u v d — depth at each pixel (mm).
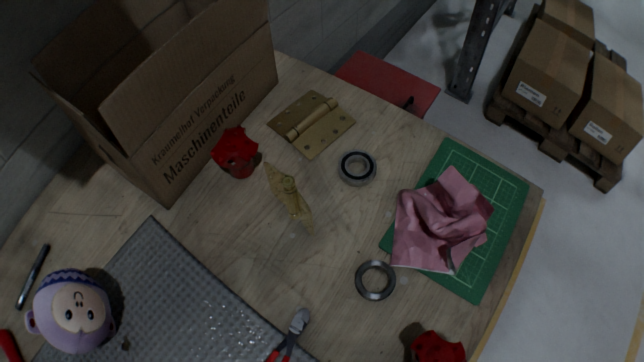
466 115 1785
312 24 1210
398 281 528
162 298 520
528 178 1605
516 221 564
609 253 1398
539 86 1465
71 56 490
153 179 520
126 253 555
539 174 1613
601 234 1447
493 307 500
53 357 463
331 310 511
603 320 1251
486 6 1343
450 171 513
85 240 566
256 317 508
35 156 571
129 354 476
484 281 518
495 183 596
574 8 1690
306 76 724
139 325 499
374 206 586
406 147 637
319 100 683
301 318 495
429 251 537
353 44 1569
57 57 466
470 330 487
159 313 509
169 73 441
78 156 654
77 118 437
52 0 445
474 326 489
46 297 386
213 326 501
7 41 405
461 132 1735
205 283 532
